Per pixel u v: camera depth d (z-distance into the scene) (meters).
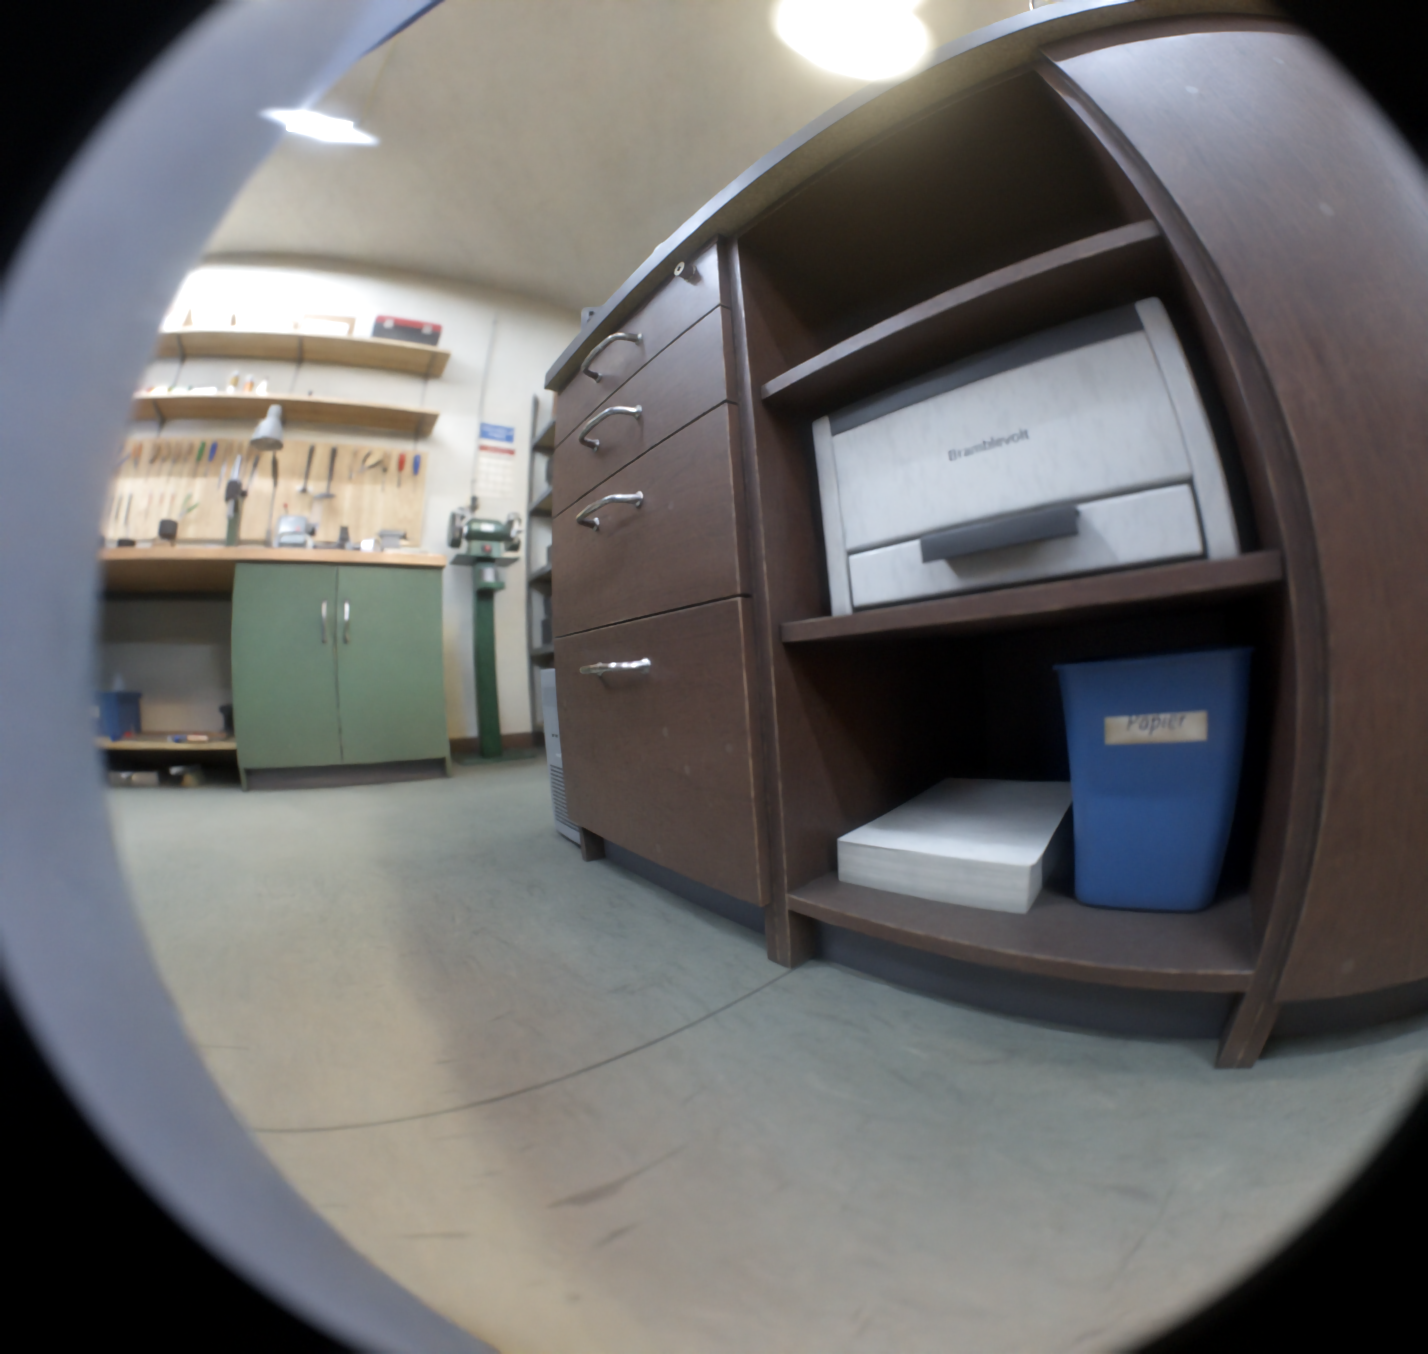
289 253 1.489
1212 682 0.272
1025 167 0.375
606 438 0.741
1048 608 0.326
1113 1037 0.254
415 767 1.550
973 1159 0.182
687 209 2.078
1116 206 0.332
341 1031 0.278
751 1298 0.092
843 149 0.407
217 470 1.398
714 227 0.543
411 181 1.433
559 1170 0.191
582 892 0.713
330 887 0.596
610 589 0.716
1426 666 0.094
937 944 0.362
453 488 2.279
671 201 2.006
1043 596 0.328
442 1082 0.258
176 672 1.253
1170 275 0.257
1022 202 0.437
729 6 0.858
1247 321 0.170
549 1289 0.082
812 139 0.394
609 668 0.632
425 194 1.552
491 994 0.411
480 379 2.384
